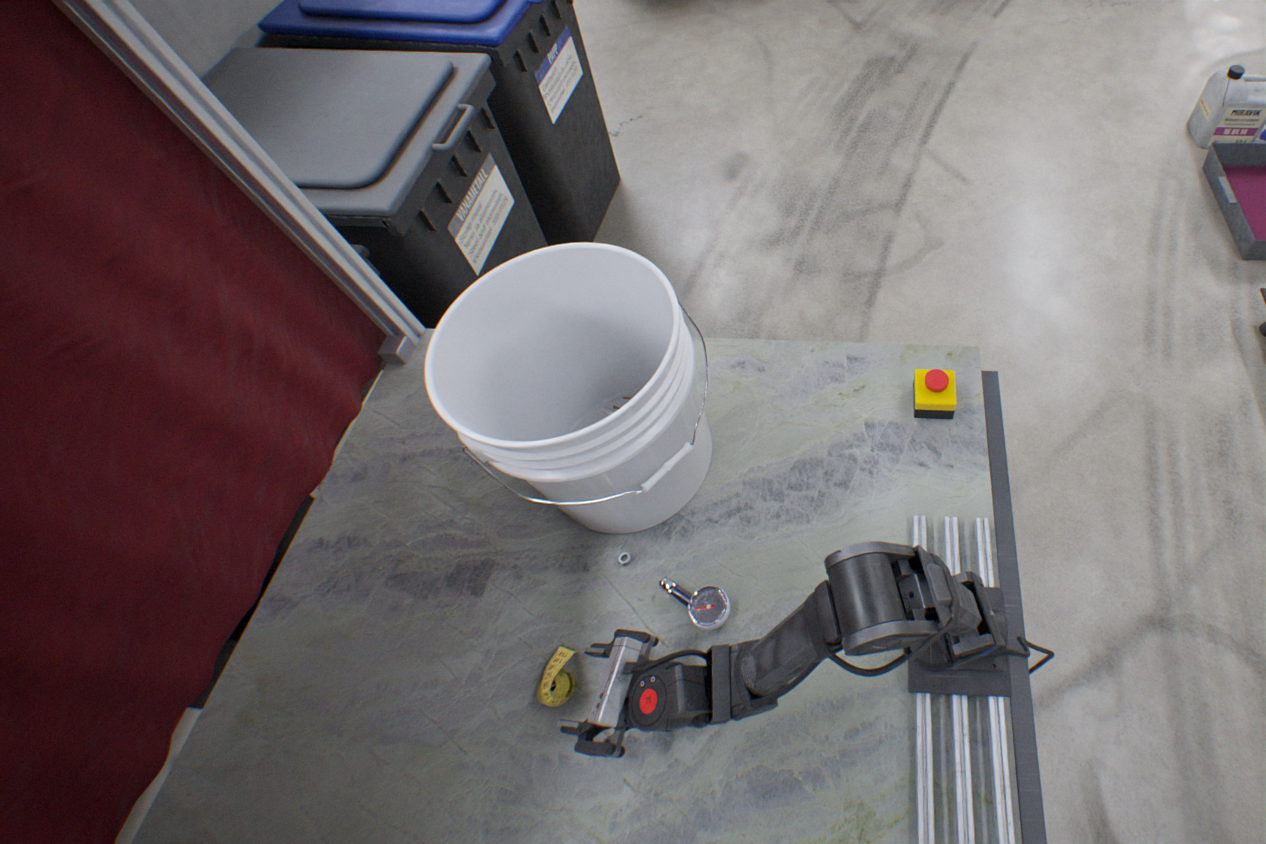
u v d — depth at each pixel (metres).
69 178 0.745
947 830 0.825
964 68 3.135
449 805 0.842
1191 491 1.911
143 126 0.827
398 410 1.175
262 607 0.982
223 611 0.944
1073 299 2.323
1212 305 2.305
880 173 2.708
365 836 0.824
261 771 0.864
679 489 1.016
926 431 1.147
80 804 0.785
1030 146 2.803
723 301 2.324
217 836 0.825
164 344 0.853
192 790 0.852
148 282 0.830
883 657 0.940
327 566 1.017
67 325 0.743
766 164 2.743
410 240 1.471
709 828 0.828
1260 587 1.755
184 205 0.870
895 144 2.814
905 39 3.280
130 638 0.830
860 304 2.313
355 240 1.451
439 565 1.017
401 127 1.448
